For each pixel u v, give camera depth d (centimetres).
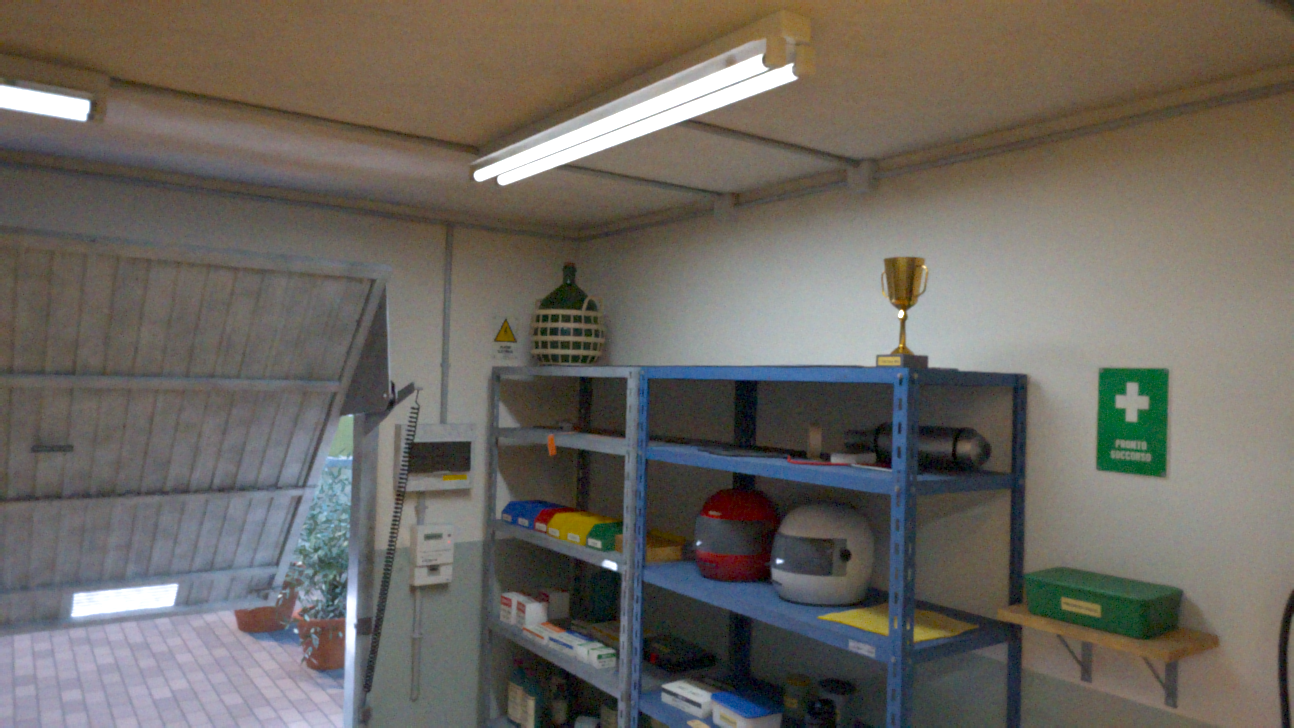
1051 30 160.6
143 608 395.7
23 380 284.6
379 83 200.0
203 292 291.0
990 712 221.6
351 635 337.2
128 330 290.5
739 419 297.6
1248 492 177.5
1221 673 180.3
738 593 239.6
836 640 204.5
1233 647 178.7
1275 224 175.2
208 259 279.7
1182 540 187.0
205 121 234.7
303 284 304.9
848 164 253.4
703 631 312.4
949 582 232.3
